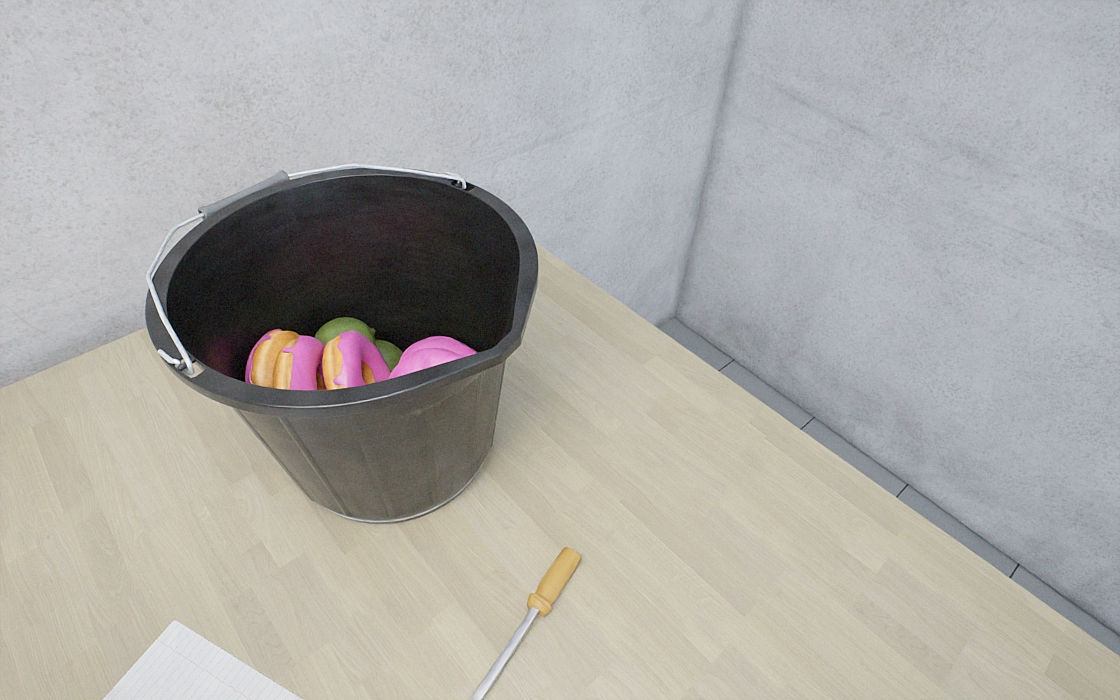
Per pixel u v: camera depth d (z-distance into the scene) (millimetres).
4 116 663
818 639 590
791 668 571
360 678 552
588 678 559
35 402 756
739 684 560
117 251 816
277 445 530
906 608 614
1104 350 1151
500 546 647
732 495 700
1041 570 1455
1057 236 1128
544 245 1410
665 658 574
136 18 691
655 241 1722
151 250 845
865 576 636
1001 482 1434
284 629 579
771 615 605
